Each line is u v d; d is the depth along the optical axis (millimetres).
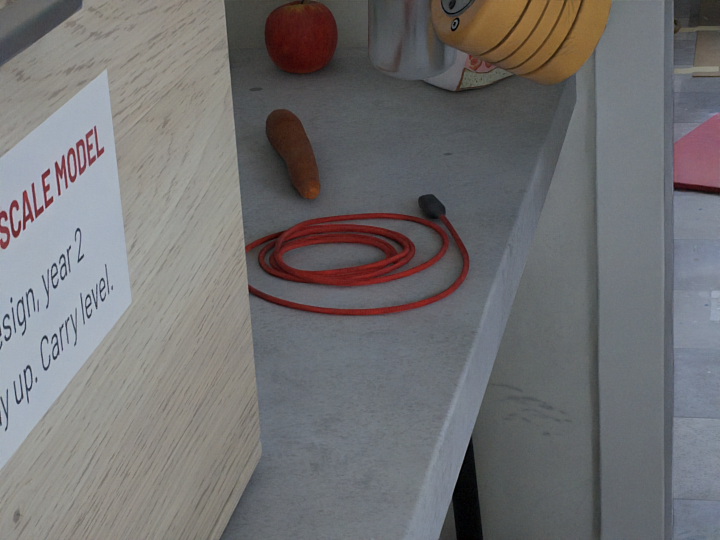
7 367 571
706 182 3581
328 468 899
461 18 915
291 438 933
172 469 749
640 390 1785
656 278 1742
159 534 732
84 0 639
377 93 1551
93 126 649
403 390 981
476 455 1860
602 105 1693
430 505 888
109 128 666
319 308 1089
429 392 976
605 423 1805
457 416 970
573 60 925
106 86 662
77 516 636
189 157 770
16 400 578
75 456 634
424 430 933
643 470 1815
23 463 586
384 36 1336
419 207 1264
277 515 857
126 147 687
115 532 678
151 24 716
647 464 1811
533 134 1412
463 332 1051
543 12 907
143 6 706
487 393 1833
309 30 1600
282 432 941
